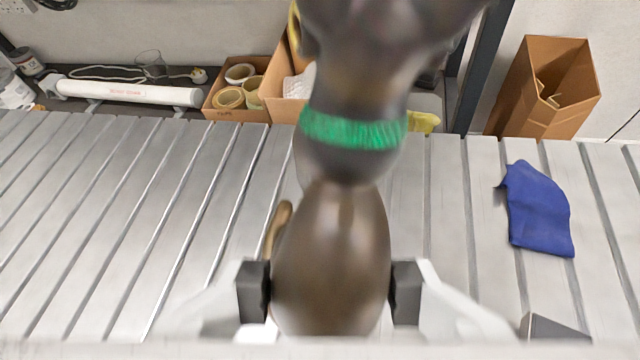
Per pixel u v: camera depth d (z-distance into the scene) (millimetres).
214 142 583
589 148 484
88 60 1403
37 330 424
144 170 564
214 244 466
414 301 106
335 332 94
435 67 69
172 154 579
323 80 74
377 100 72
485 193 461
